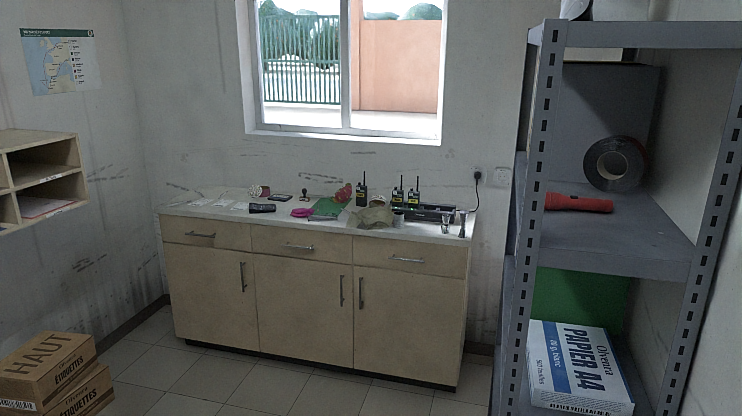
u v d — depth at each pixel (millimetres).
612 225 1072
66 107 2444
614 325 1394
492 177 2493
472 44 2320
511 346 1041
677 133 1168
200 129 2846
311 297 2482
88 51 2537
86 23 2513
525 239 960
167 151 2953
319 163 2718
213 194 2762
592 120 1333
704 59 1049
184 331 2782
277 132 2821
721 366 849
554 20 828
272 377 2628
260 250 2473
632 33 807
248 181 2872
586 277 1372
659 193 1256
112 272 2844
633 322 1372
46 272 2419
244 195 2749
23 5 2181
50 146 2132
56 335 2341
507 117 2382
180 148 2922
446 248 2207
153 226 3151
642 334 1285
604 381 1134
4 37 2113
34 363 2140
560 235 1016
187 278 2654
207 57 2693
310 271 2435
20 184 1869
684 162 1107
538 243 956
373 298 2389
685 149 1108
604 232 1033
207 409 2399
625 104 1301
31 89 2255
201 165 2921
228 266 2557
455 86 2400
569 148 1371
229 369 2688
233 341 2711
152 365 2717
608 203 1140
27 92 2237
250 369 2690
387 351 2466
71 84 2456
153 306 3209
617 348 1339
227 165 2875
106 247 2782
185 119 2851
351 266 2365
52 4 2318
